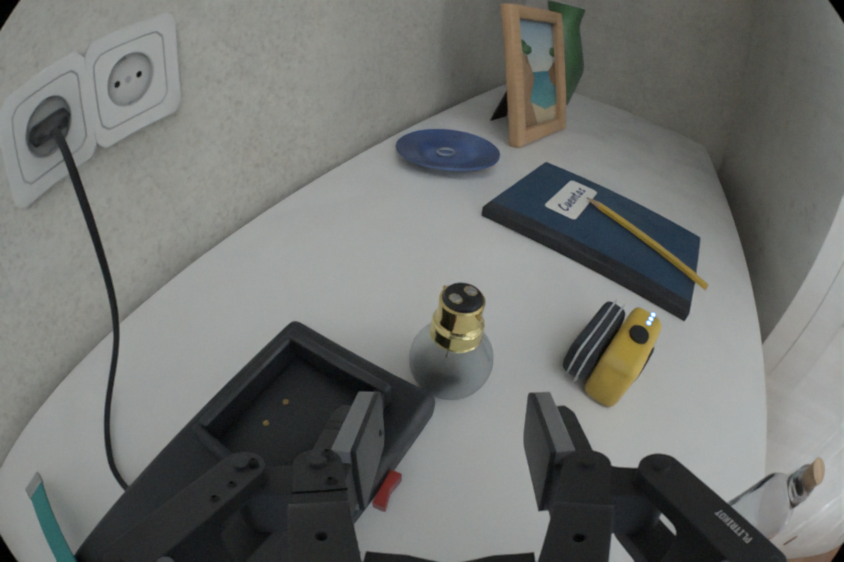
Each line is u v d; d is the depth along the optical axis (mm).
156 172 243
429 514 173
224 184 314
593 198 394
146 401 198
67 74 124
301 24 298
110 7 128
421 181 411
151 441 179
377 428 121
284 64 309
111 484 149
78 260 199
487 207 359
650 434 207
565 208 371
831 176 212
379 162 440
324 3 305
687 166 566
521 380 238
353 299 280
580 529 55
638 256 323
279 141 353
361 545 158
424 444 203
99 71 148
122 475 156
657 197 447
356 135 458
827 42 133
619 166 503
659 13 589
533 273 313
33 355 167
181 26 195
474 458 198
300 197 377
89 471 148
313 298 278
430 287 294
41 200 151
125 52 159
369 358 244
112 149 196
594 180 455
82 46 127
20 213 135
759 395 221
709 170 580
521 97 463
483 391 231
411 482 186
